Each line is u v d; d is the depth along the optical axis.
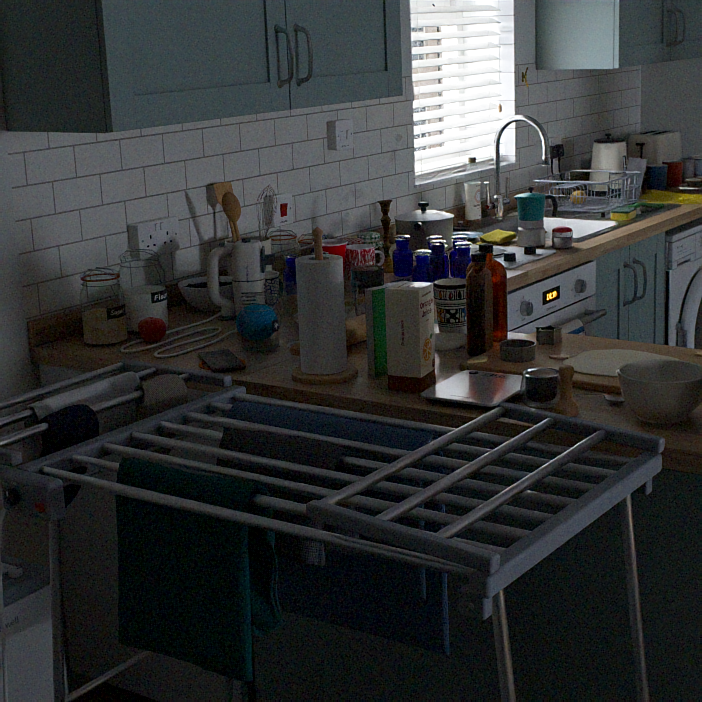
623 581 2.247
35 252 3.007
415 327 2.480
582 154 5.263
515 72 4.744
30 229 2.988
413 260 3.864
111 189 3.180
